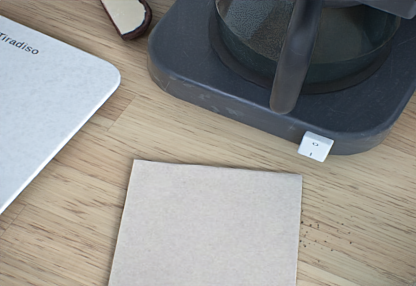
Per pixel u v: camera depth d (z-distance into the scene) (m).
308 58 0.526
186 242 0.615
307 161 0.655
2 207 0.607
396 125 0.675
